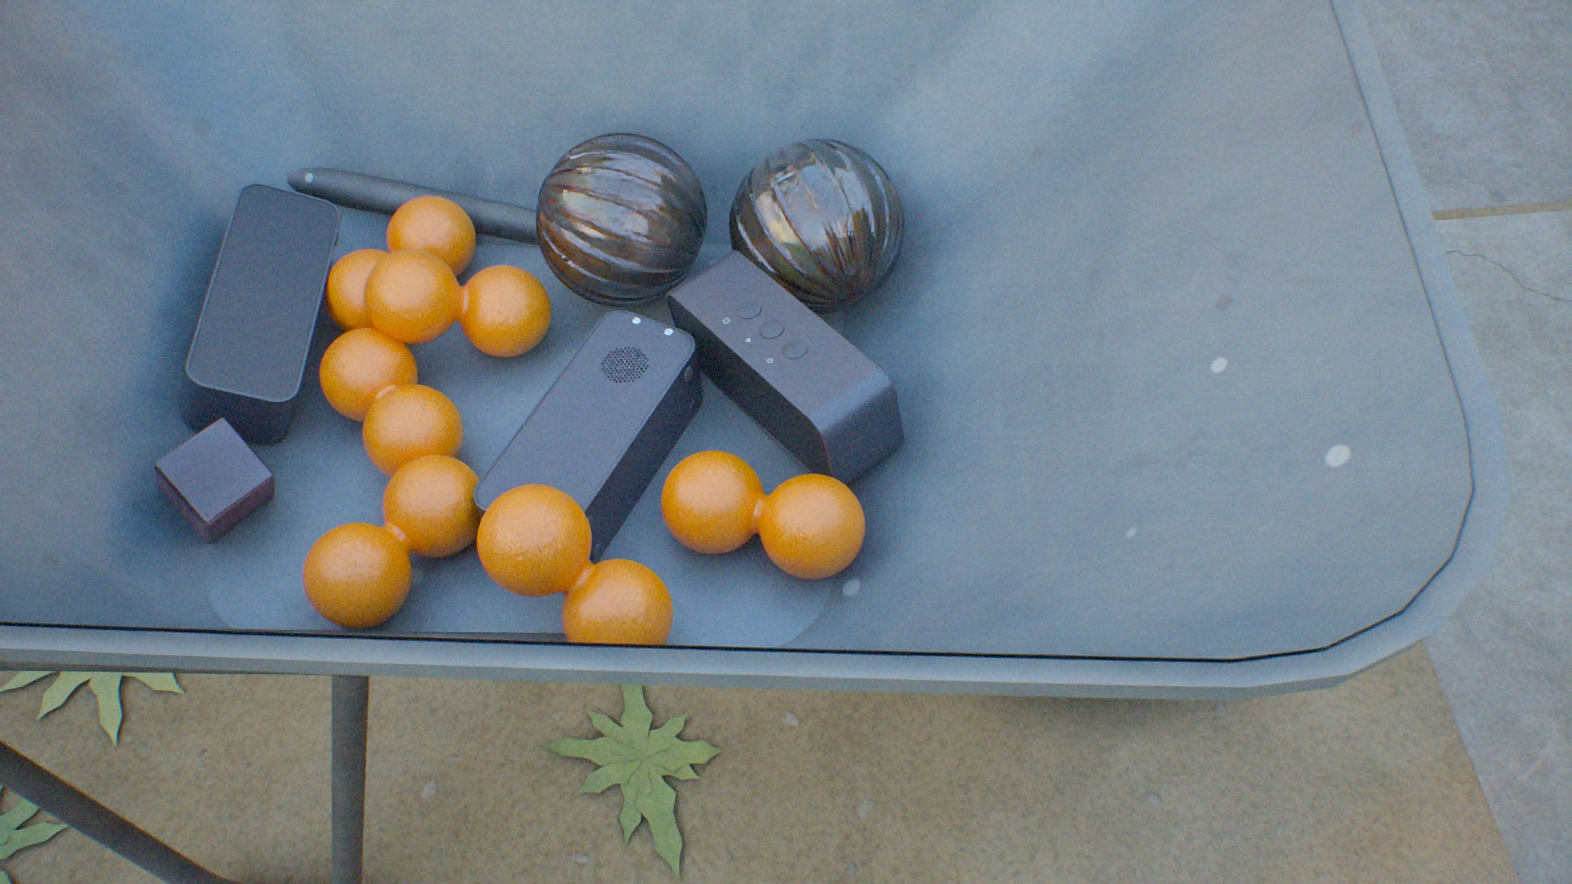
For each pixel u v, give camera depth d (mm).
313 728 1126
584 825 1068
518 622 803
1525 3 1663
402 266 857
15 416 772
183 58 927
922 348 876
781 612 801
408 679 1151
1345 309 648
